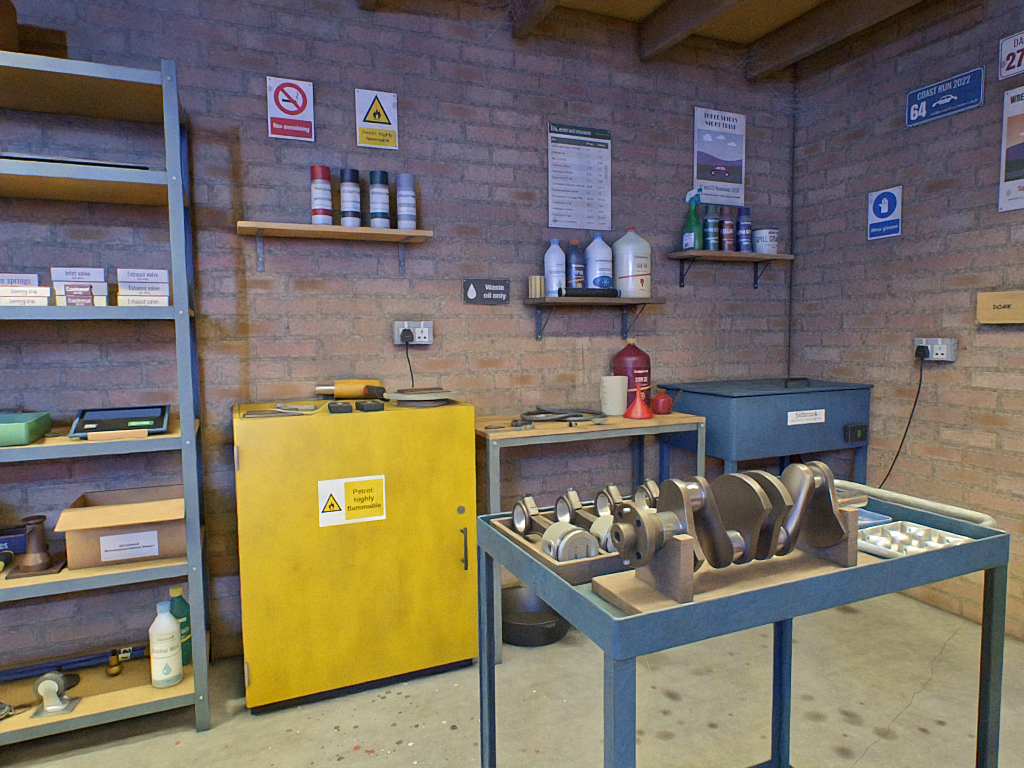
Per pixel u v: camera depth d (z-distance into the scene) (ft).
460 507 6.999
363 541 6.599
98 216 6.755
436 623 6.975
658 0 8.564
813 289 10.218
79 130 6.640
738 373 10.315
